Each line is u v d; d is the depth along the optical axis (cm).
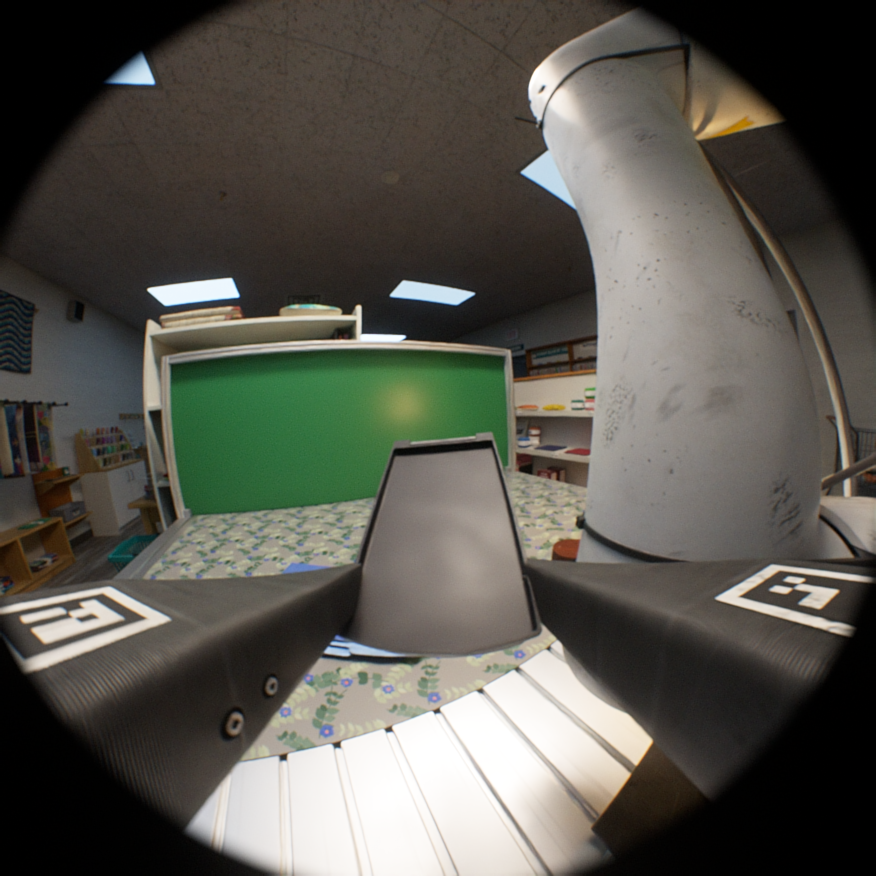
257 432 86.0
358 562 9.2
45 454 79.3
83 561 104.0
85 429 150.8
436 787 10.7
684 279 6.3
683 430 6.4
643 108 5.7
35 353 87.3
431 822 8.1
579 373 172.2
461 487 13.3
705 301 5.7
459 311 454.5
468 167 125.7
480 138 98.9
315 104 67.2
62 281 97.7
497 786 10.3
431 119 85.8
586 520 11.6
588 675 7.8
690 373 6.3
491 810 8.4
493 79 59.6
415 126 90.5
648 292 7.7
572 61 7.0
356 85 61.0
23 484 75.6
